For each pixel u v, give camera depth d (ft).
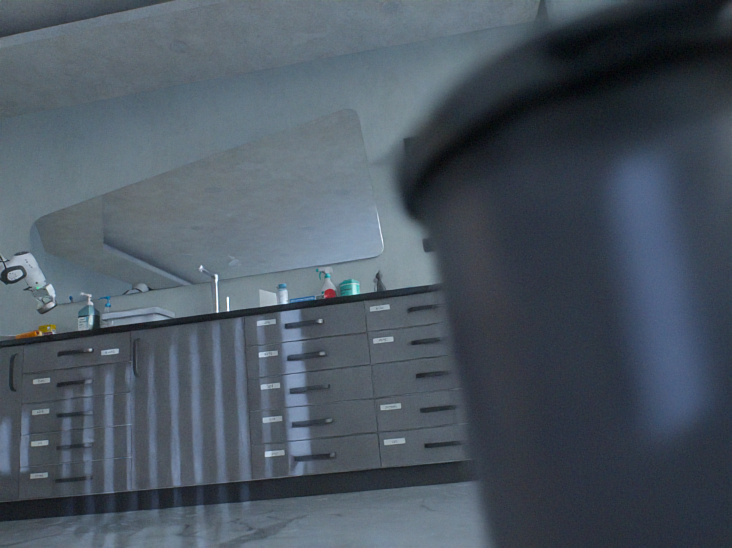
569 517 0.879
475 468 1.132
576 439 0.875
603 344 0.856
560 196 0.917
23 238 11.481
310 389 8.184
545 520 0.917
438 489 7.476
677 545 0.773
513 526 0.989
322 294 9.436
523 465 0.958
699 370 0.786
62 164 11.748
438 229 1.199
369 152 10.798
